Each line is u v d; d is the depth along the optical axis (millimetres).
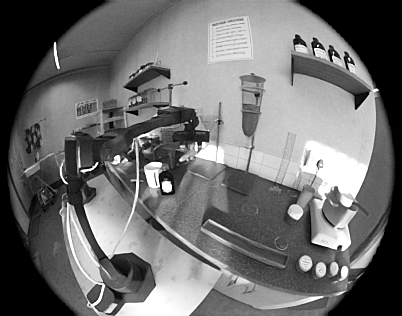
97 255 140
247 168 648
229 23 327
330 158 357
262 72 426
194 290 232
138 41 813
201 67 607
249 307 410
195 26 440
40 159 826
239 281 301
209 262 363
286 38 224
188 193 521
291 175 530
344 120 237
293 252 234
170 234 481
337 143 307
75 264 165
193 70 648
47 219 632
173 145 719
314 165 405
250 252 252
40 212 603
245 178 620
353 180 260
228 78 550
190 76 683
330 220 217
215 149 788
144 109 1165
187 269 302
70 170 101
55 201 1053
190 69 657
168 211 419
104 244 319
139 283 210
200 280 267
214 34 426
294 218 320
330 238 176
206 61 567
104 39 589
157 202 458
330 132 321
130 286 174
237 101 583
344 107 209
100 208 493
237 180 602
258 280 187
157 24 554
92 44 522
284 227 332
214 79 600
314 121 366
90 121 1879
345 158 287
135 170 693
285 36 218
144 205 448
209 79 618
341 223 171
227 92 593
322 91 270
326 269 118
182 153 975
